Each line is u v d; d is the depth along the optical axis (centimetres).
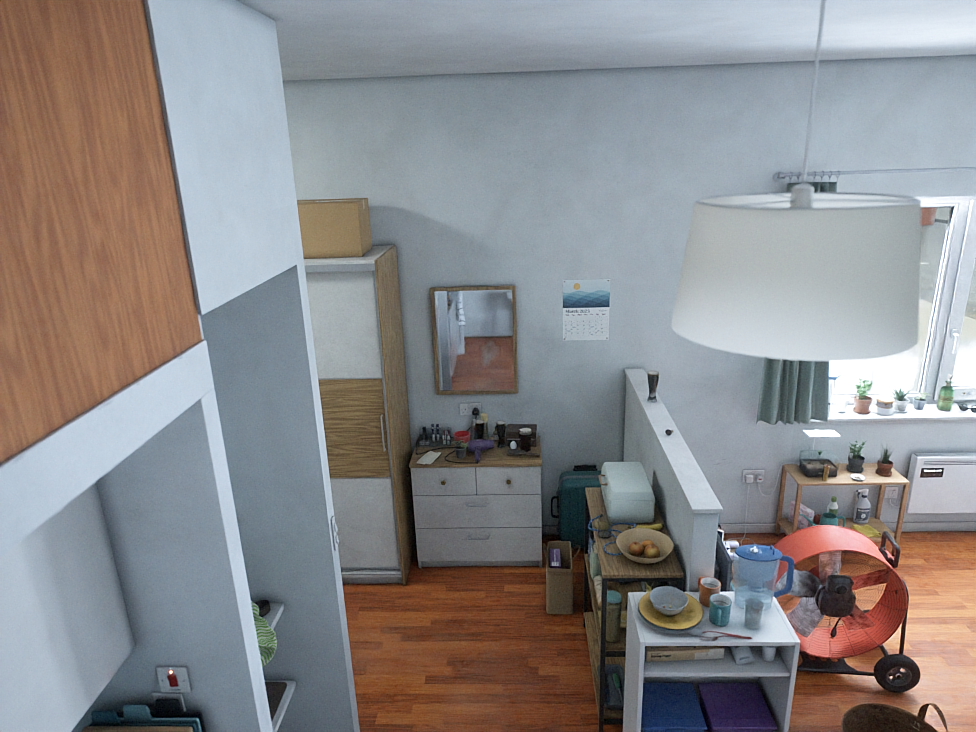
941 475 459.7
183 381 157.4
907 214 101.3
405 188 421.7
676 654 272.0
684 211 420.3
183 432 169.1
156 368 147.3
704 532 282.3
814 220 99.5
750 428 464.5
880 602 361.7
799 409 437.0
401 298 444.0
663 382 456.1
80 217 123.1
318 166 419.3
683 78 396.4
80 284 122.7
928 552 459.3
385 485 424.5
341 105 407.6
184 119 160.2
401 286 441.5
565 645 385.0
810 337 102.6
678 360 450.9
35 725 150.8
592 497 361.1
